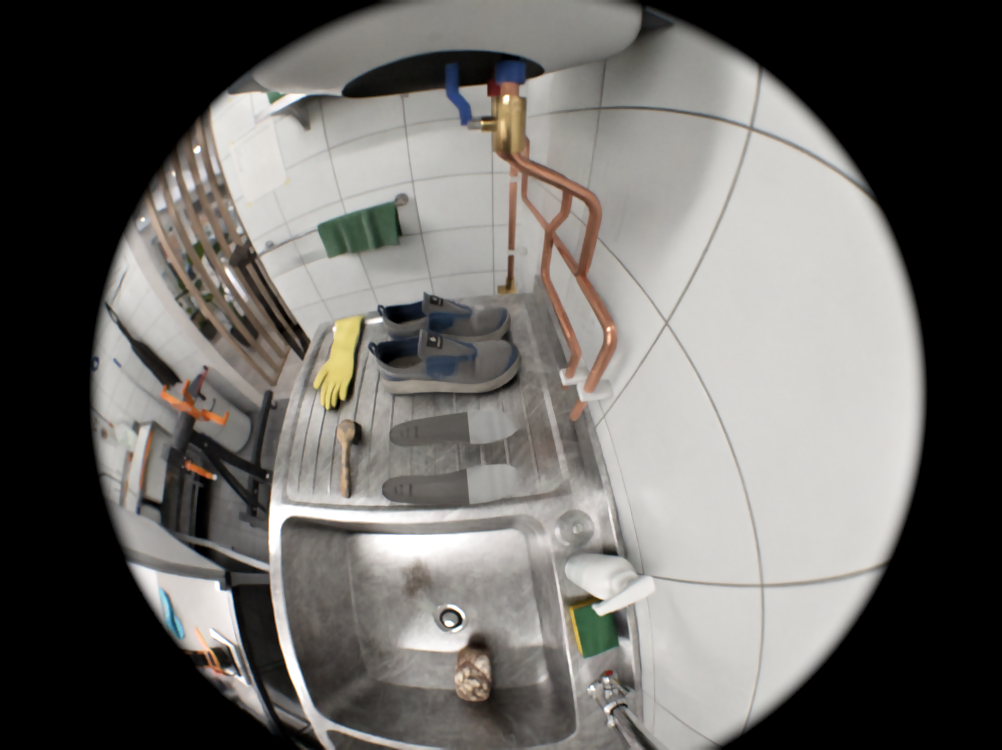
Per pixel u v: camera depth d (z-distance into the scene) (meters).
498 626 0.462
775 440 0.100
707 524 0.158
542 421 0.489
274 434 1.342
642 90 0.094
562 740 0.124
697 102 0.058
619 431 0.332
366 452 0.442
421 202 0.637
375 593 0.484
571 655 0.250
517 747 0.117
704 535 0.159
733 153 0.066
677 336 0.197
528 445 0.463
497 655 0.411
